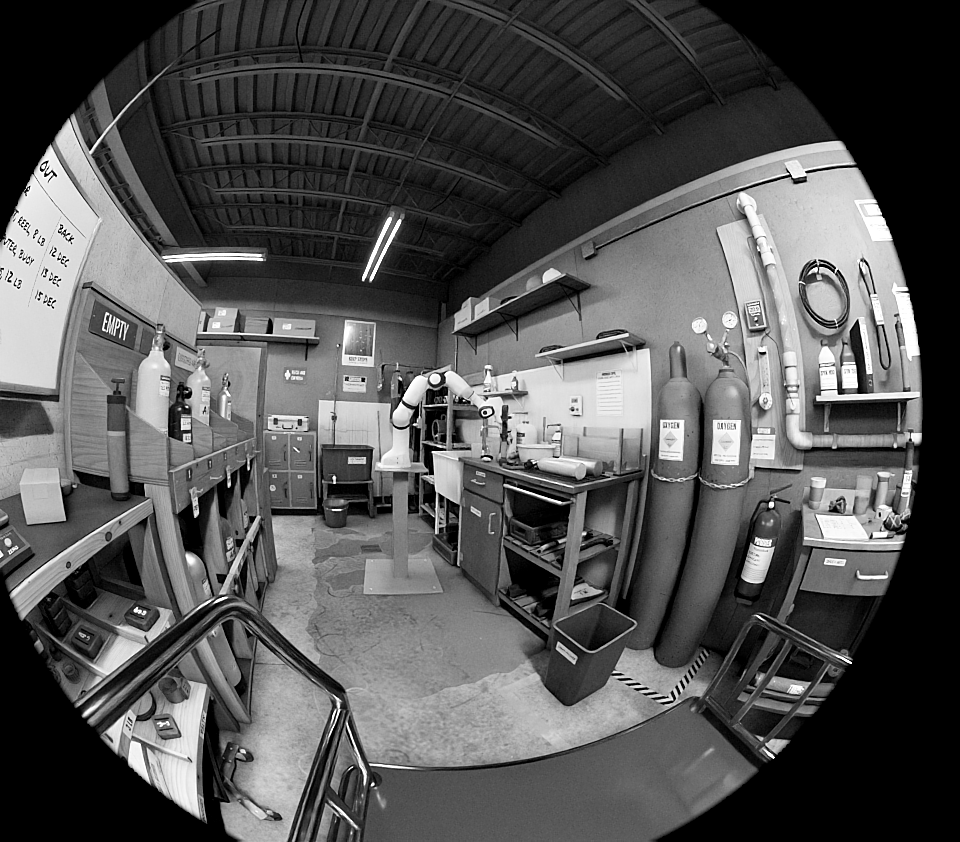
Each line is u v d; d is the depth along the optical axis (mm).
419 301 4123
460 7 402
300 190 1786
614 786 176
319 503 3499
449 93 1016
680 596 863
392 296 3956
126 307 577
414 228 2987
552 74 916
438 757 521
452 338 3762
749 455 751
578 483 1174
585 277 1803
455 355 3606
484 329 2979
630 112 1031
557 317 2077
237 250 2069
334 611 1420
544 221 2367
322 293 3550
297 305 3414
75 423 344
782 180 389
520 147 1699
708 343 777
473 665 1063
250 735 412
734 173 657
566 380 1993
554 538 1497
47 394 213
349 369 3711
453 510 3064
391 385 3717
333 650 1078
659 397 1131
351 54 778
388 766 342
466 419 3331
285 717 577
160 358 557
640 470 1372
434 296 4253
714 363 1026
